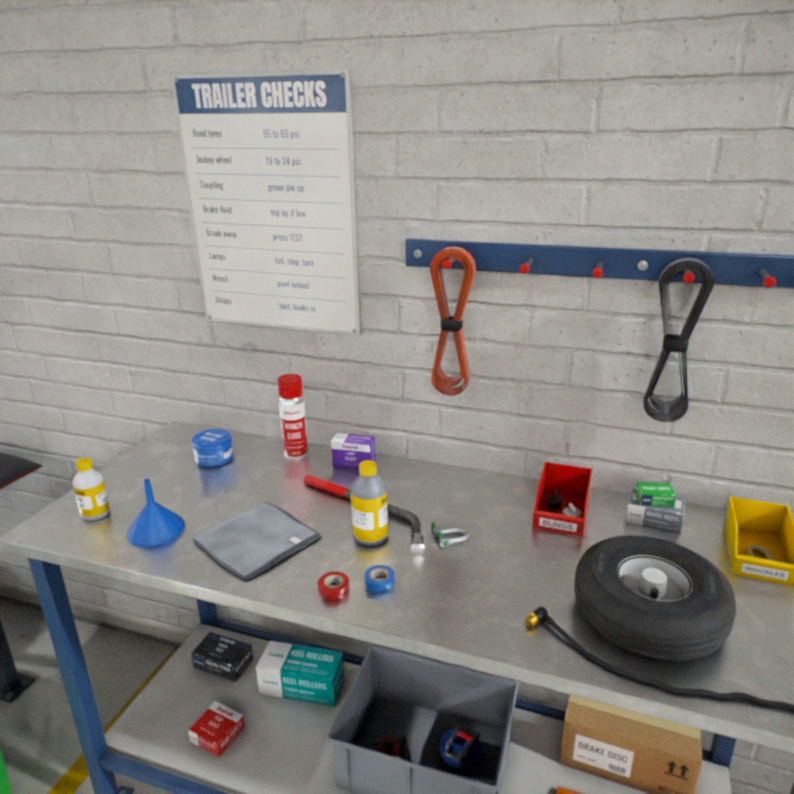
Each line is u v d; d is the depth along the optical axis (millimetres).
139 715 1813
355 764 1556
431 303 1518
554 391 1502
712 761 1664
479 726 1754
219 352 1778
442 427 1637
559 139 1296
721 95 1183
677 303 1341
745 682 1037
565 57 1240
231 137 1516
